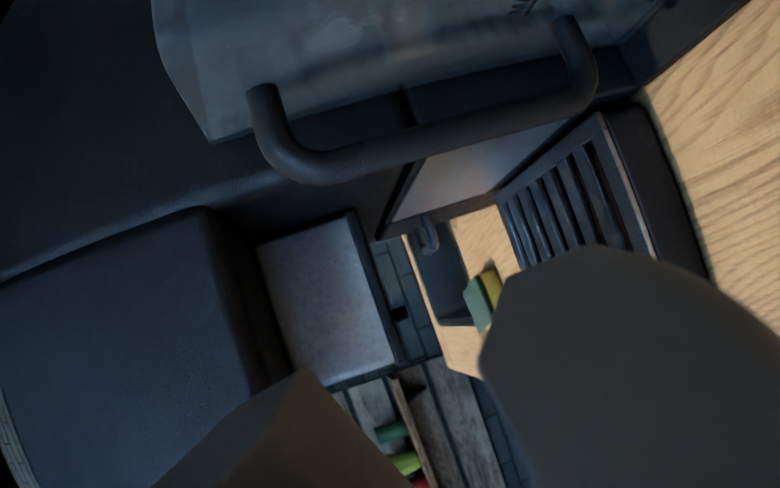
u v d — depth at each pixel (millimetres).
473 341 941
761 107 210
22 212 231
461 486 1979
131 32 256
